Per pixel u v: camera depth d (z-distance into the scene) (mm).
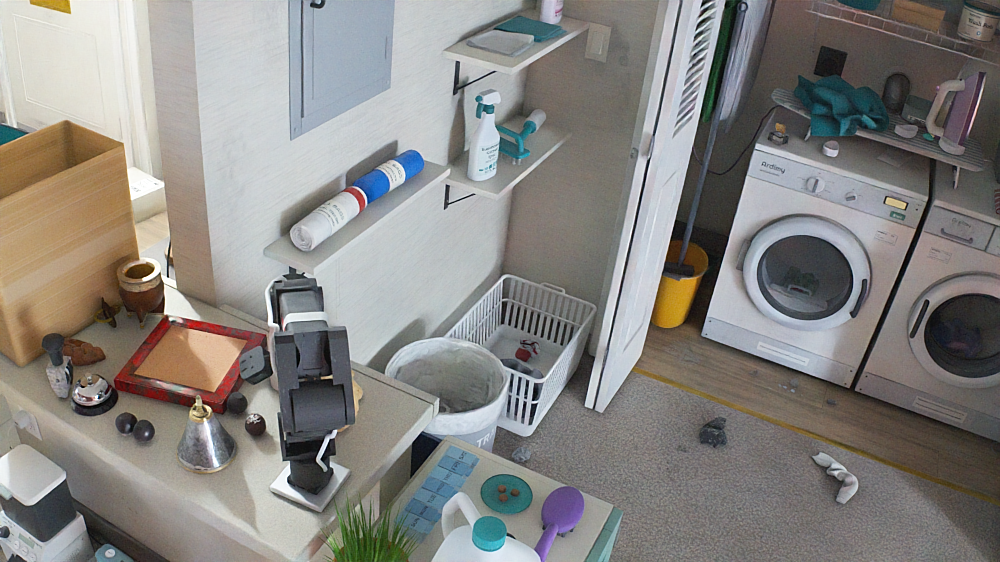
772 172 2801
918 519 2532
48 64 3827
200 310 1609
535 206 2931
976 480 2700
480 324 2916
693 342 3231
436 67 2129
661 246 2760
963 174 2790
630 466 2641
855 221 2748
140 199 3505
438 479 1410
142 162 3784
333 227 1739
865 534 2467
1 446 2238
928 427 2921
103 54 3604
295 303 1097
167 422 1347
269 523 1201
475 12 2222
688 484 2596
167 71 1388
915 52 3061
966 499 2619
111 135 3834
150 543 2060
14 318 1359
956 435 2894
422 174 2052
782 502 2560
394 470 1502
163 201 3621
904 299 2787
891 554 2403
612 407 2871
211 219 1523
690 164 3721
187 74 1369
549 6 2388
